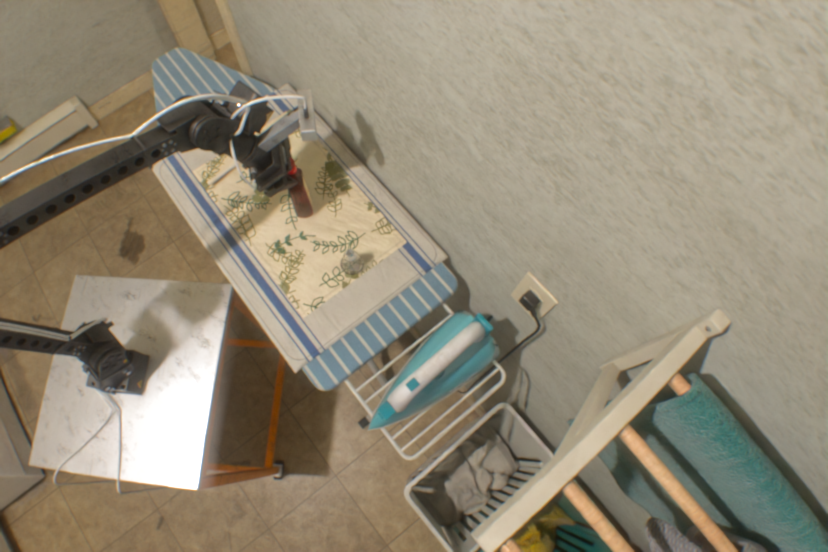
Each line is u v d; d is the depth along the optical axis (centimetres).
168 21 201.7
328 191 103.3
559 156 51.9
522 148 56.6
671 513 62.6
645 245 49.1
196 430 94.5
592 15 36.9
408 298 94.8
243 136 76.0
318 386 88.8
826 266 32.2
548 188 57.3
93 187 59.3
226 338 104.1
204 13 217.4
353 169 105.3
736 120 32.1
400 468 167.1
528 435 120.0
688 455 48.5
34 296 189.8
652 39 33.8
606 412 44.8
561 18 39.7
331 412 173.9
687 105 34.9
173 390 97.3
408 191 96.3
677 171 39.8
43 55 179.5
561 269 66.4
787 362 41.0
